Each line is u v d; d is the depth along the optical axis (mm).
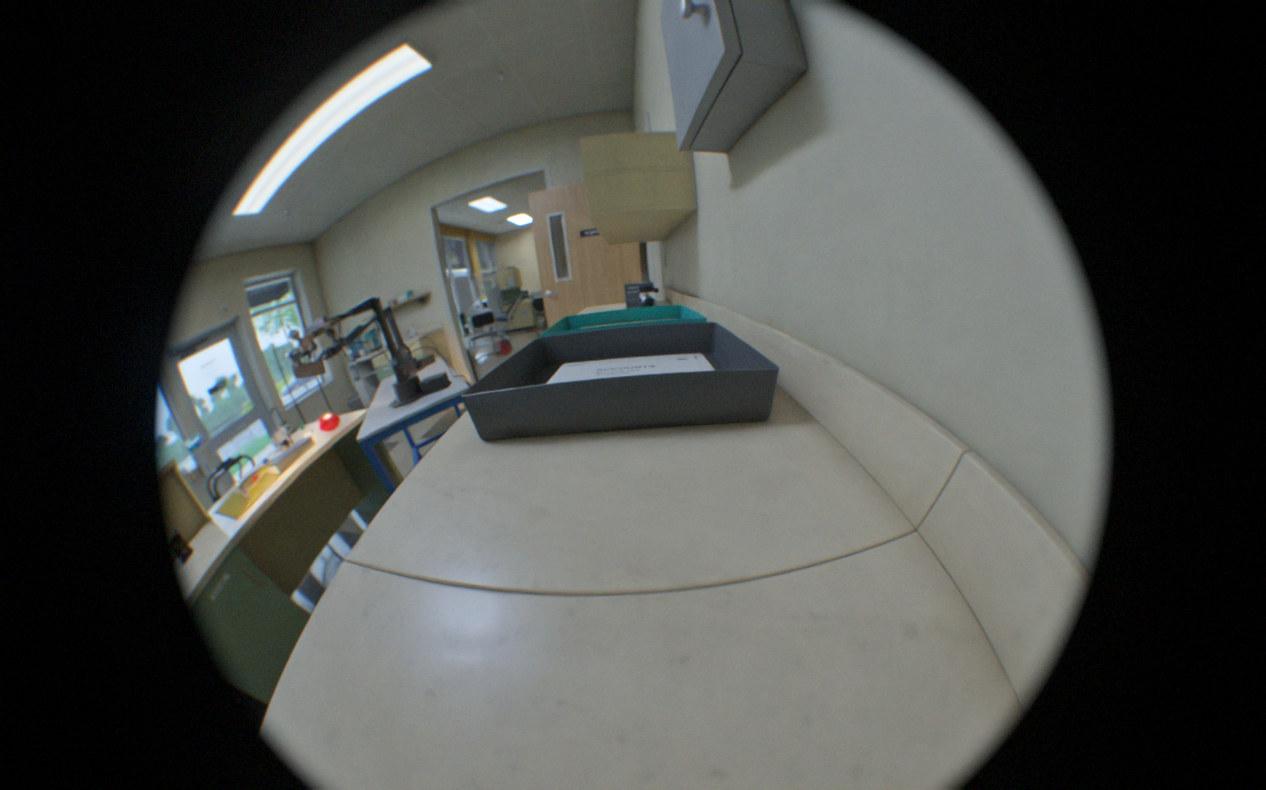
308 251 1795
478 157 1810
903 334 147
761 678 90
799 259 265
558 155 1920
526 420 277
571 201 2032
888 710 56
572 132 1781
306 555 791
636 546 166
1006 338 63
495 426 282
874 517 152
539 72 946
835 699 71
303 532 807
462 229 6037
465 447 287
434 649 104
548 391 259
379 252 2187
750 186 319
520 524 187
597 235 2224
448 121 1194
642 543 168
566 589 143
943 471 111
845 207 163
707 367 412
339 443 1099
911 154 73
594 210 613
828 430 248
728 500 191
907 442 144
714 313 605
